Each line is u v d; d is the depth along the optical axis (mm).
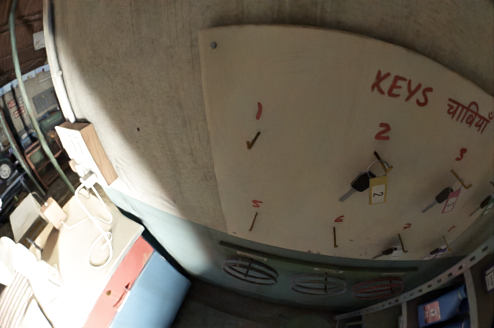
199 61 184
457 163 130
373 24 109
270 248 411
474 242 197
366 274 364
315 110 166
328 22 124
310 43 129
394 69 115
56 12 145
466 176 130
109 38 184
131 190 469
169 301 757
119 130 310
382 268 352
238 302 1007
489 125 81
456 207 161
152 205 475
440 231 200
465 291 150
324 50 129
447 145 127
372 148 169
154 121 263
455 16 55
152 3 144
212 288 1088
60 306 216
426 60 95
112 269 413
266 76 160
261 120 191
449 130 118
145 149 317
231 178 262
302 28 123
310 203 247
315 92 156
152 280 628
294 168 218
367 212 226
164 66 198
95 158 356
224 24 151
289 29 127
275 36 134
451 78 89
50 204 440
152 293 618
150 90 228
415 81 112
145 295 568
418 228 214
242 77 167
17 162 1587
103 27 172
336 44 122
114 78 231
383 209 214
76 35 186
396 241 248
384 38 113
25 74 1760
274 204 271
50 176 1867
